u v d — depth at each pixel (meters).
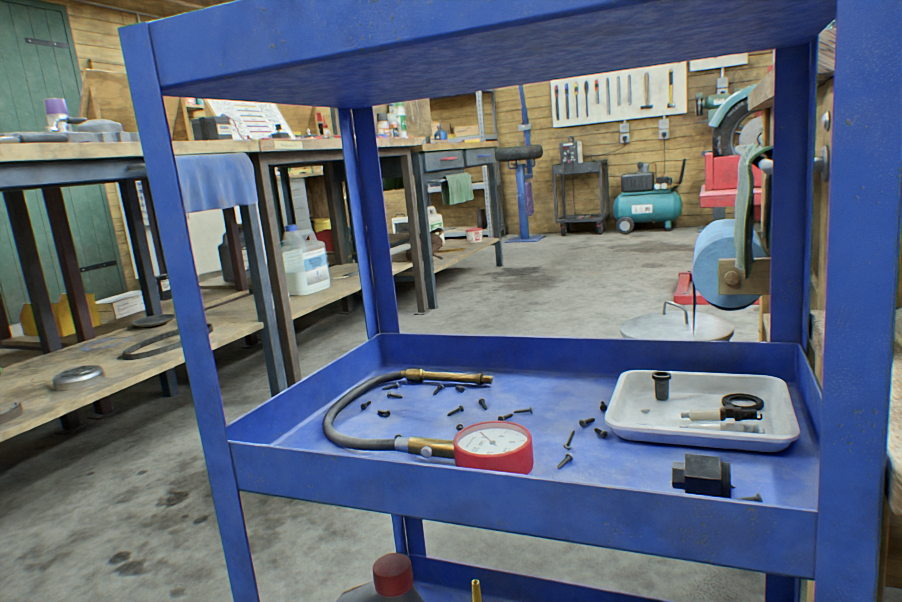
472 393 0.699
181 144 1.634
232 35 0.426
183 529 1.385
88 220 4.349
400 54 0.410
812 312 0.608
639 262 3.908
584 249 4.602
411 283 3.953
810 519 0.355
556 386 0.696
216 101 2.479
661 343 0.680
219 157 1.707
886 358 0.319
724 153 2.815
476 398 0.684
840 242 0.314
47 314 1.957
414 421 0.639
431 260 3.172
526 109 5.388
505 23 0.355
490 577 0.847
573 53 0.480
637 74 5.075
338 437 0.592
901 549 0.701
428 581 0.891
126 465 1.736
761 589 1.034
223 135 2.097
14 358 1.976
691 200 5.192
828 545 0.353
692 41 0.478
